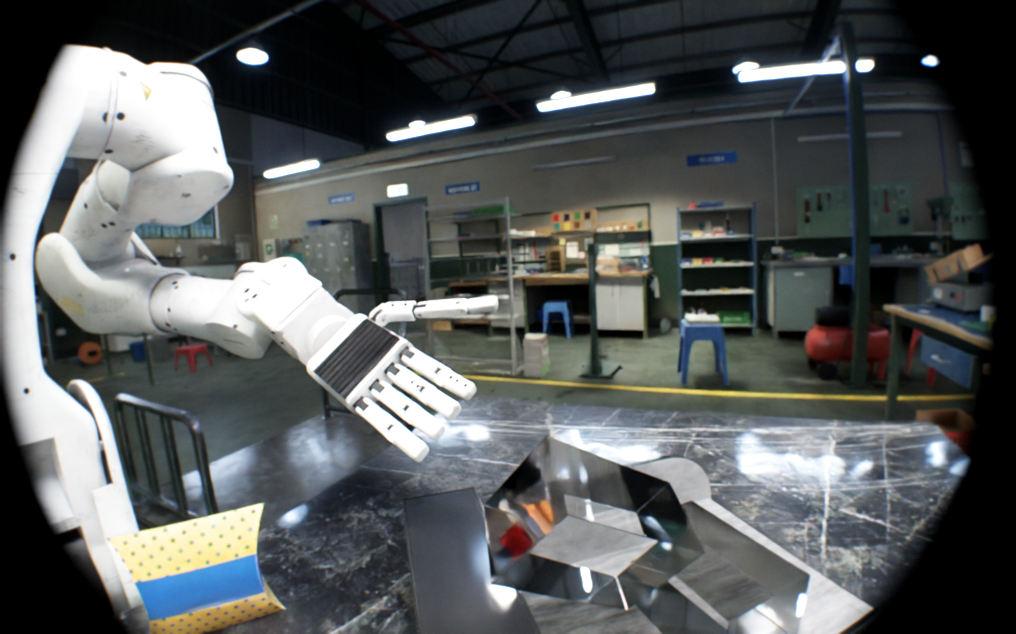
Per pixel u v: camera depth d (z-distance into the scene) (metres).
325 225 7.461
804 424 0.659
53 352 5.326
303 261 8.210
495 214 3.988
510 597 0.262
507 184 6.528
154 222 0.479
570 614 0.324
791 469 0.527
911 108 4.337
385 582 0.381
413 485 0.562
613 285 5.205
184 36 7.226
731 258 5.424
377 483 0.570
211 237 7.956
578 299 6.280
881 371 3.005
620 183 5.876
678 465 0.456
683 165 5.533
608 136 5.870
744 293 5.046
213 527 0.309
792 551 0.375
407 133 5.302
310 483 1.530
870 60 3.328
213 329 0.487
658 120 5.591
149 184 0.400
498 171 6.563
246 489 1.482
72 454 0.318
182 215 0.487
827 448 0.569
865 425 0.624
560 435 0.697
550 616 0.323
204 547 0.301
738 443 0.619
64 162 5.332
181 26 7.144
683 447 0.624
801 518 0.423
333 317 0.443
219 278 8.029
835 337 3.123
